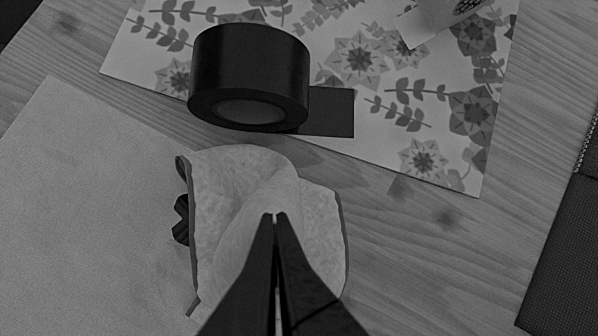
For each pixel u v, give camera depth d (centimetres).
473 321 33.0
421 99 36.4
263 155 30.7
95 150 32.7
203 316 30.0
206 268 26.8
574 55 39.6
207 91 25.7
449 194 35.2
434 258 33.8
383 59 36.9
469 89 37.2
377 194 34.5
